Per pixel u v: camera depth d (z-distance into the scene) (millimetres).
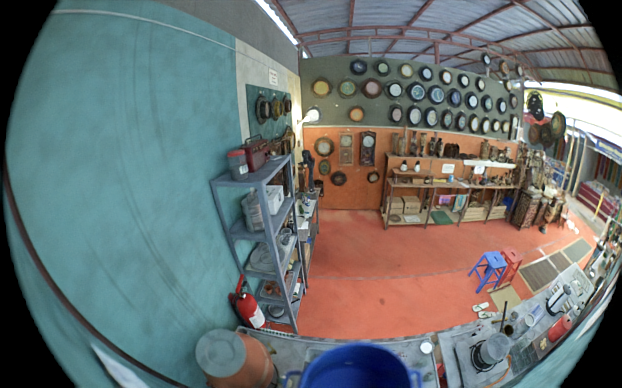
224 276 911
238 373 365
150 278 429
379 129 2860
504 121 2320
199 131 739
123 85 311
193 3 485
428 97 2484
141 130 425
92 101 213
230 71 916
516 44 1472
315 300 1758
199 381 446
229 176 897
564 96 1138
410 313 1465
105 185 298
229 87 936
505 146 2443
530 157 2158
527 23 721
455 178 2659
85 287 162
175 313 499
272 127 1652
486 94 2235
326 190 3403
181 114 611
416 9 1589
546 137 1803
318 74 2632
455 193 3072
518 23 880
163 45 419
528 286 1113
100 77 215
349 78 2569
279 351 723
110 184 317
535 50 1214
